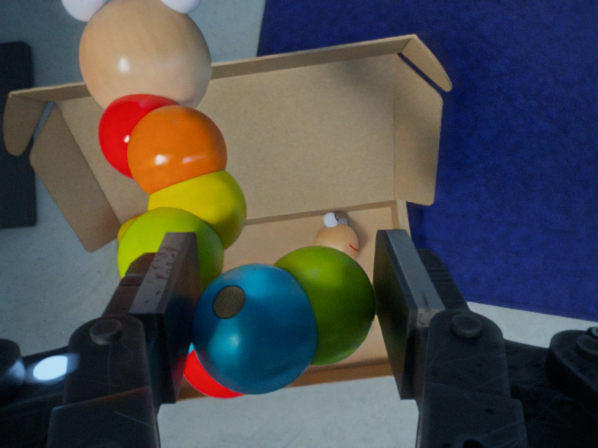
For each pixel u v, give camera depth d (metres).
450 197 0.515
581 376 0.078
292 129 0.396
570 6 0.533
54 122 0.369
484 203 0.512
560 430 0.084
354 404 0.498
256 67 0.336
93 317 0.522
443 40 0.536
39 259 0.532
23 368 0.084
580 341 0.083
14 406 0.080
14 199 0.525
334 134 0.402
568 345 0.085
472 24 0.536
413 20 0.540
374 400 0.497
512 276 0.502
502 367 0.080
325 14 0.546
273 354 0.107
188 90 0.167
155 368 0.094
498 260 0.504
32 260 0.532
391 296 0.112
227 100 0.373
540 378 0.085
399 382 0.105
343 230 0.473
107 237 0.449
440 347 0.084
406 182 0.431
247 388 0.111
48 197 0.540
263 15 0.550
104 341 0.085
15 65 0.544
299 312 0.112
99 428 0.063
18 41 0.548
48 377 0.085
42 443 0.084
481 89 0.527
